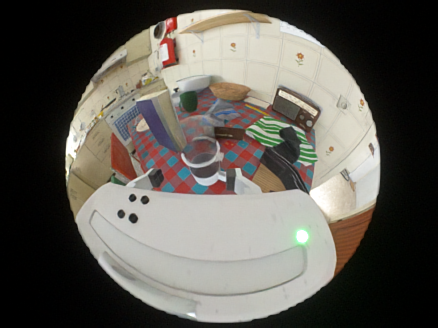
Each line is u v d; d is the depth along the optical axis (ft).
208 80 1.626
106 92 1.383
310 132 1.174
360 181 2.060
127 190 0.172
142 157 0.900
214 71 1.708
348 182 2.945
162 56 1.274
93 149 1.600
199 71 1.895
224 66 1.474
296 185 0.581
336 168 1.195
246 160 0.866
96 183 2.100
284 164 0.632
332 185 3.044
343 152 0.920
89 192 1.440
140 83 2.506
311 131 1.195
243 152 0.912
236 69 1.414
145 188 0.286
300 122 1.150
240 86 1.627
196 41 0.999
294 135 0.988
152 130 0.780
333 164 1.256
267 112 1.358
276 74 1.058
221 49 1.092
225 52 1.136
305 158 0.861
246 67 1.266
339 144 0.943
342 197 2.560
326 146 1.235
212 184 0.753
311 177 0.761
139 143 1.029
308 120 0.983
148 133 1.125
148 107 0.490
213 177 0.667
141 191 0.180
